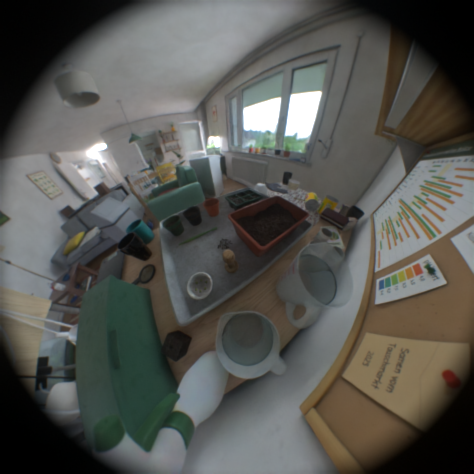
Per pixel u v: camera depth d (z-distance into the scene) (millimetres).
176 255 303
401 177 151
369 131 369
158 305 201
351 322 99
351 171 704
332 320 139
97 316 71
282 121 938
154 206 976
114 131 1140
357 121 391
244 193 472
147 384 57
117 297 116
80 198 1072
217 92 1188
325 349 96
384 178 320
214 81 847
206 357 121
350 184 780
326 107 493
